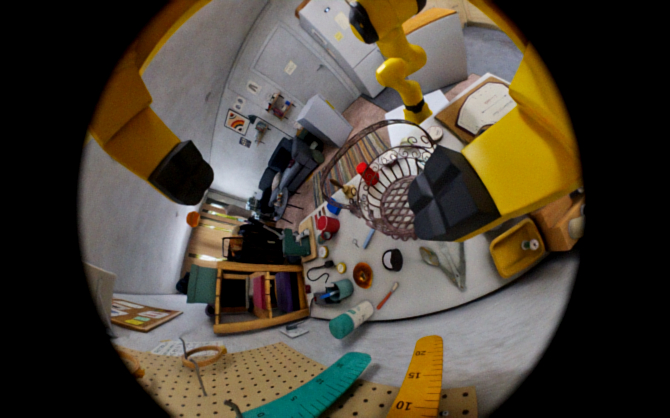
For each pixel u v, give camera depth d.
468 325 0.125
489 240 0.187
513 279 0.106
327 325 0.462
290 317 0.546
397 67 0.315
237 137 2.226
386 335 0.258
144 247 0.546
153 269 0.680
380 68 0.353
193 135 1.198
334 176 1.979
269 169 2.876
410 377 0.069
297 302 0.689
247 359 0.165
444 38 0.386
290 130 2.494
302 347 0.280
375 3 0.080
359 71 1.331
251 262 1.239
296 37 1.054
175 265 1.359
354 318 0.304
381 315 0.353
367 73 1.359
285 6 0.601
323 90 1.928
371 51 1.090
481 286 0.171
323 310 0.548
